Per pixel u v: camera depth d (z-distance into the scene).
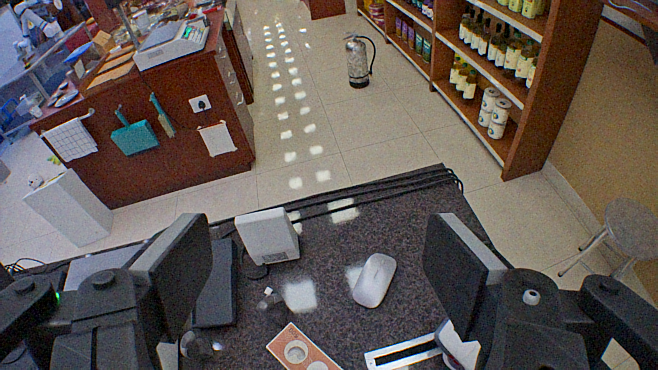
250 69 2.887
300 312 0.567
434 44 2.152
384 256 0.607
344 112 2.454
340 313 0.554
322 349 0.514
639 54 0.885
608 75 1.088
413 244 0.625
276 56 3.375
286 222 0.570
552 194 1.641
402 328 0.517
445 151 2.011
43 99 3.770
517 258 1.436
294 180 2.047
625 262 1.107
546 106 1.360
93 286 0.052
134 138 1.674
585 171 1.400
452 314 0.077
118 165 1.876
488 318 0.061
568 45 1.103
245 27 4.305
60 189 1.576
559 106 1.377
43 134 1.498
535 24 1.194
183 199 2.096
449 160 1.953
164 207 2.074
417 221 0.659
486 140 1.856
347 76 2.826
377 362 0.536
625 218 0.968
